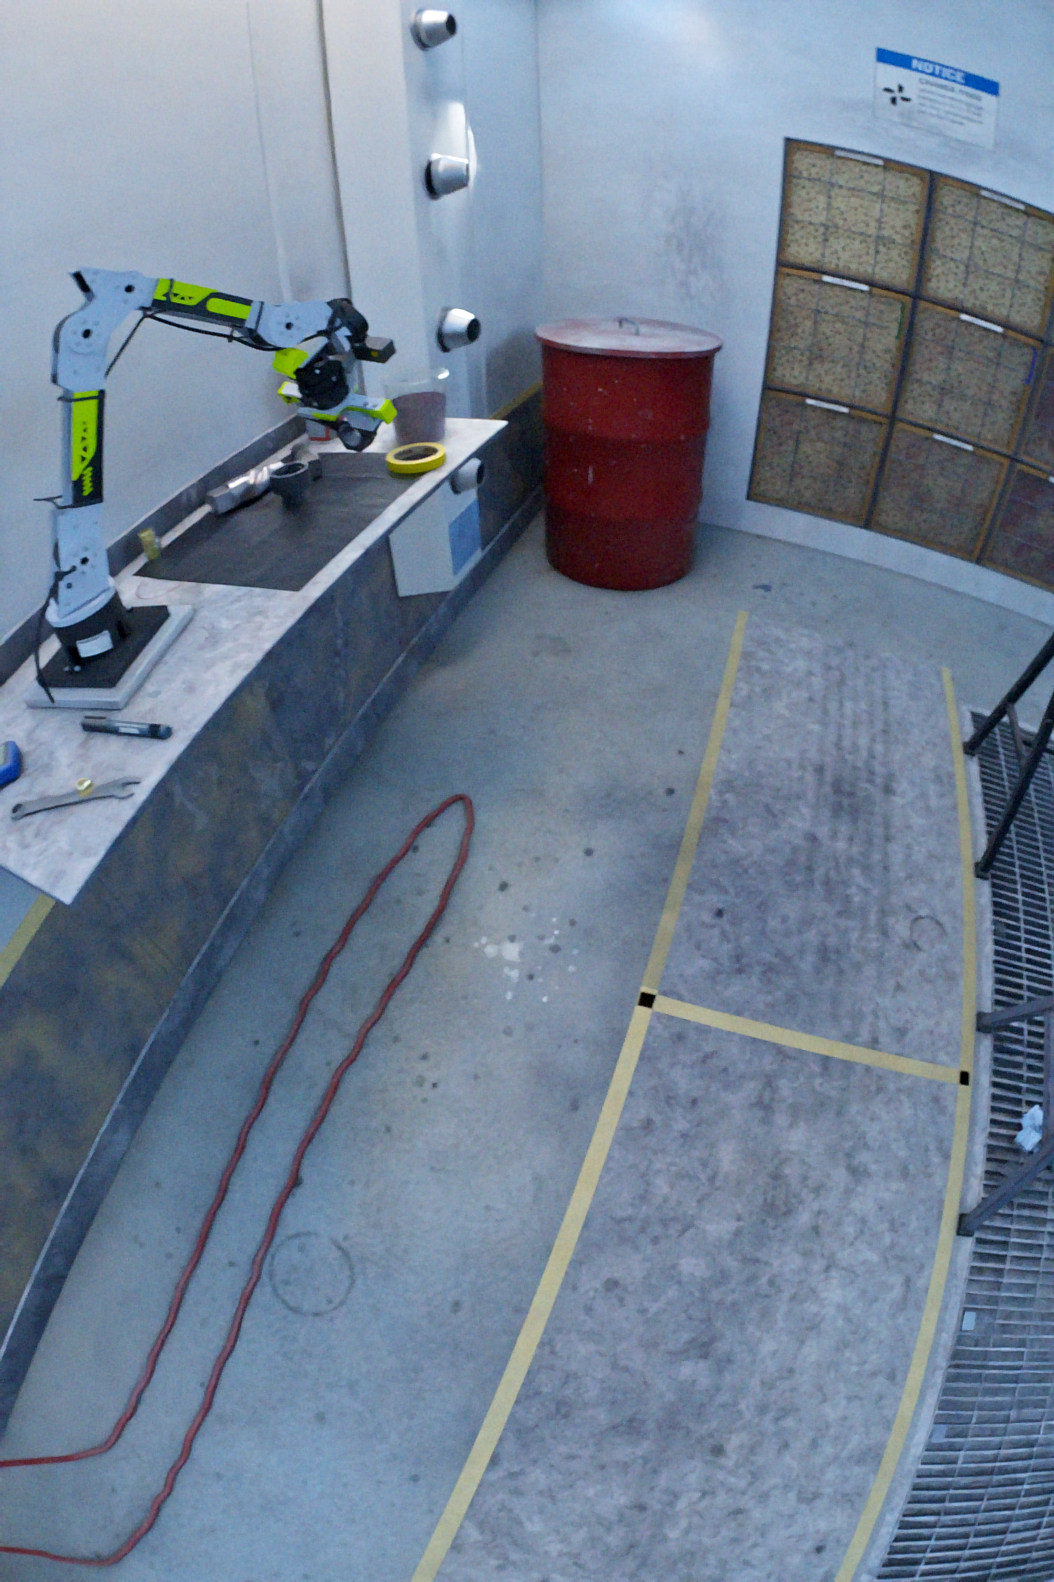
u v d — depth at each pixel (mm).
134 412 818
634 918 1545
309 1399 920
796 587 2365
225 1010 1420
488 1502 802
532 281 1952
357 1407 918
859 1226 1092
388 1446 871
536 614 2255
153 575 872
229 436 1040
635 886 1596
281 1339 992
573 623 2218
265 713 1426
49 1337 919
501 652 2132
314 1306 1039
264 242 876
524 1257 1108
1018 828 1683
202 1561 656
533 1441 882
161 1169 1189
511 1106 1292
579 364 1727
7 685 743
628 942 1508
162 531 951
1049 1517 579
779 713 1940
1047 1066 978
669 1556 712
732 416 2255
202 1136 1240
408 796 1782
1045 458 1829
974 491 2081
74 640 668
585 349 1660
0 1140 865
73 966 1021
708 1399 915
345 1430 886
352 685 1753
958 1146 1162
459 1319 1034
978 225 1288
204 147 630
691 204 1631
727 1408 899
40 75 300
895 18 753
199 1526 710
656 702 1974
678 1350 981
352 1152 1234
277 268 941
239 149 691
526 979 1462
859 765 1811
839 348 1893
